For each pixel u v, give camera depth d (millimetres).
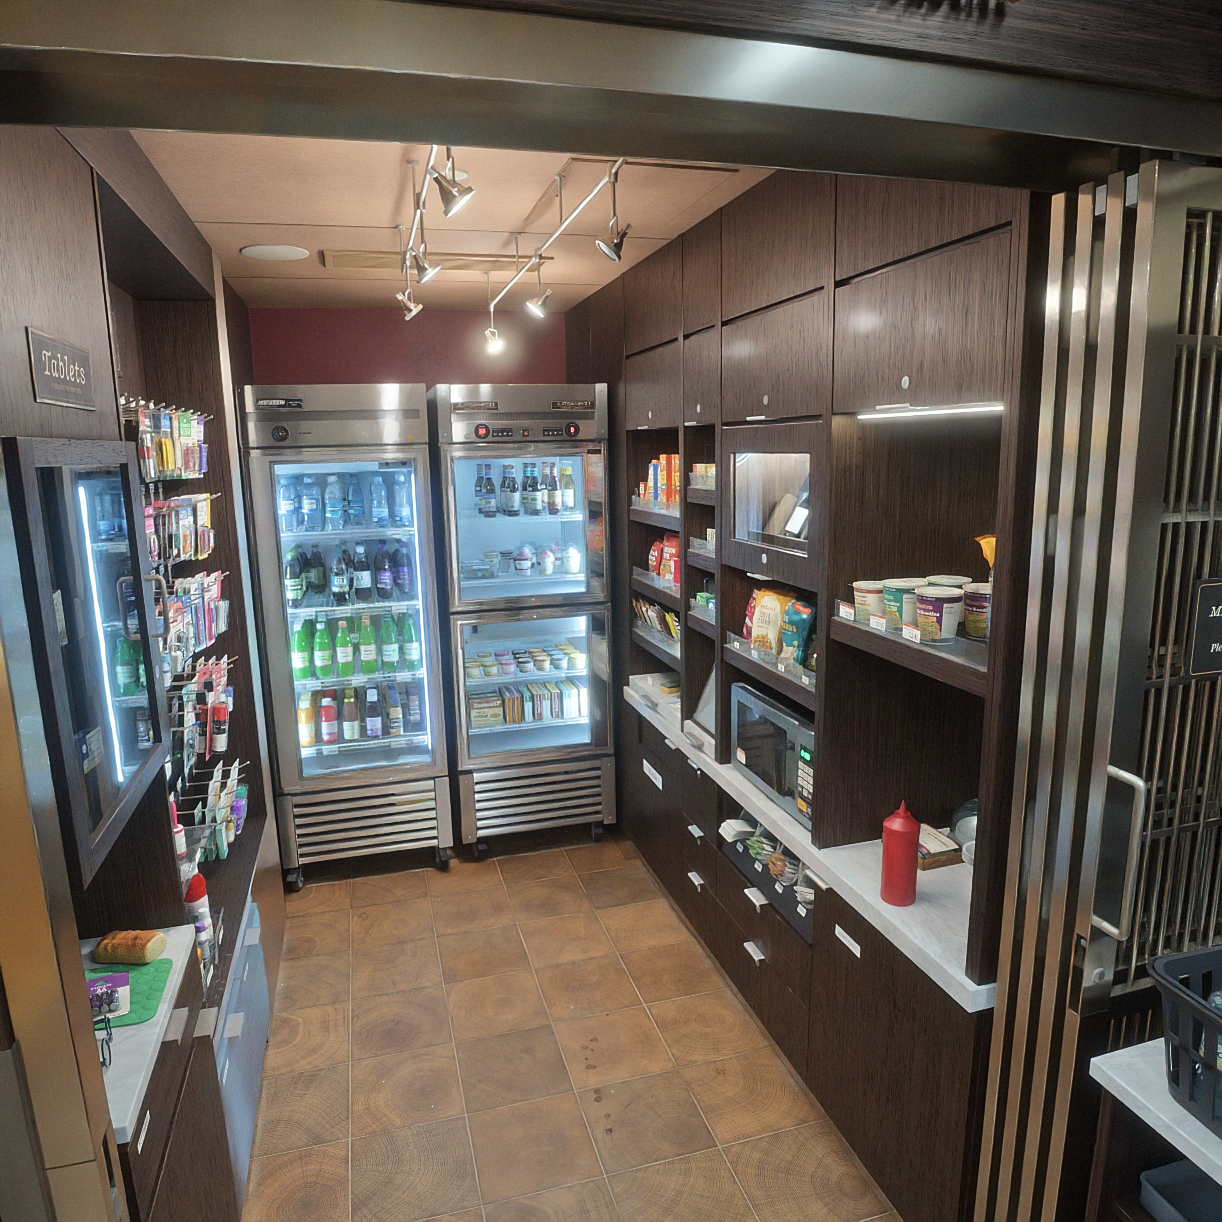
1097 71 1061
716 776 2787
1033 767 1482
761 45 953
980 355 1501
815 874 2187
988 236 1485
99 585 1604
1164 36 1079
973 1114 1687
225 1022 2066
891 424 2037
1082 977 1383
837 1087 2187
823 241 1965
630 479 3558
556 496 3784
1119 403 1262
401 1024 2807
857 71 989
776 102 970
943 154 1264
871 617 1925
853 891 2010
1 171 1078
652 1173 2197
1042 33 1031
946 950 1747
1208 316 1437
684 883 3225
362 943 3283
